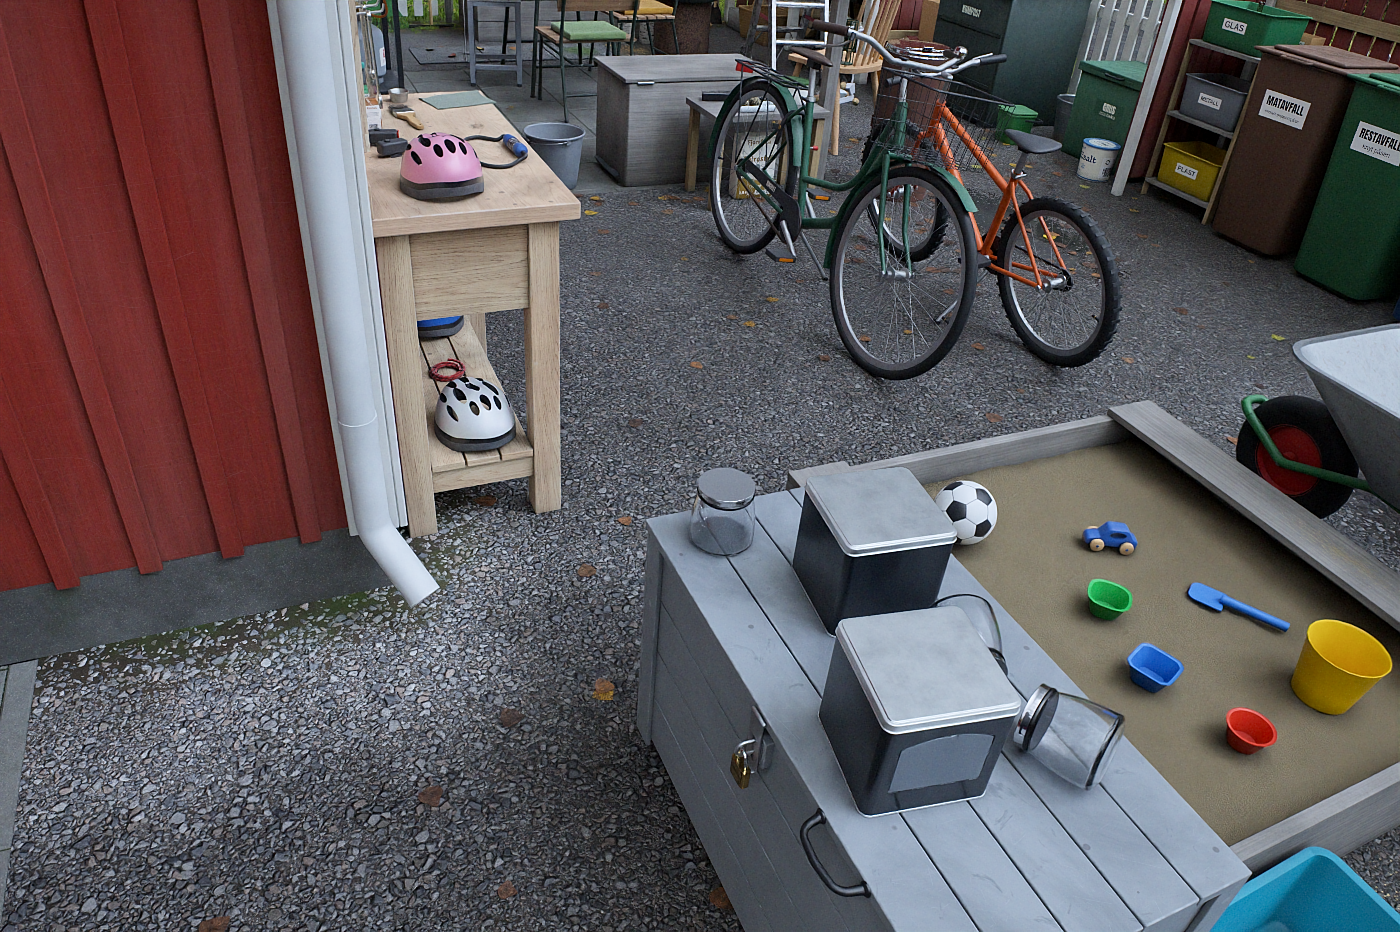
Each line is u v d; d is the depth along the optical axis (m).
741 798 1.522
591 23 5.706
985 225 4.655
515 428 2.460
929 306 3.821
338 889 1.647
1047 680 1.429
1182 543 2.377
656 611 1.741
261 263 1.742
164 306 1.713
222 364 1.830
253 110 1.608
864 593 1.433
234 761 1.846
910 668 1.184
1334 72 4.025
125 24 1.463
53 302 1.632
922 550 1.414
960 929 1.092
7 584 1.895
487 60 6.737
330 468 2.049
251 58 1.563
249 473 1.979
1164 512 2.481
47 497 1.827
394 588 2.283
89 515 1.887
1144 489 2.562
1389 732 1.888
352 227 1.771
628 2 5.447
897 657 1.199
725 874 1.660
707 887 1.705
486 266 2.125
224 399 1.870
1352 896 1.565
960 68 3.568
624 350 3.338
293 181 1.685
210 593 2.103
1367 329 2.497
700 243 4.193
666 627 1.727
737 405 3.087
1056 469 2.612
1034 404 3.230
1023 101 6.188
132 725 1.895
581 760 1.914
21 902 1.570
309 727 1.929
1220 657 2.041
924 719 1.121
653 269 3.927
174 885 1.625
